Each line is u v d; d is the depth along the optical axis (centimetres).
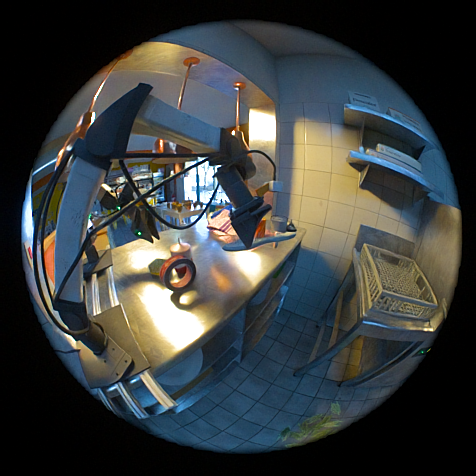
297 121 72.1
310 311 115.3
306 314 119.2
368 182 59.1
